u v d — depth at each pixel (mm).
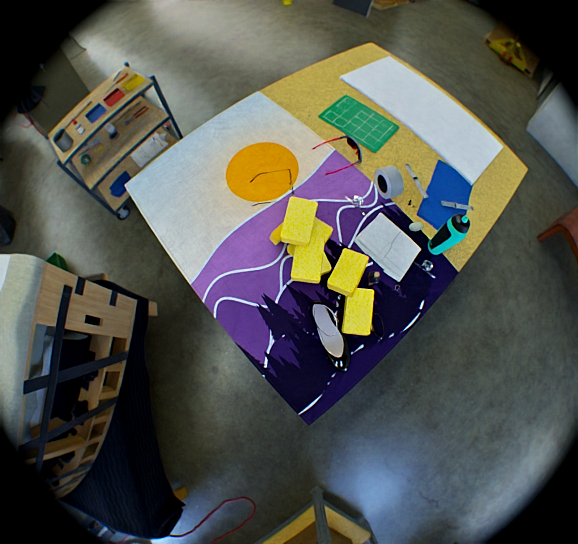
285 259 972
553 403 1581
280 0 2987
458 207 1015
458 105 1159
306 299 938
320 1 2971
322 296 940
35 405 687
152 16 3080
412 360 1748
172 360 1762
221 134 1115
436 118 1124
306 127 1117
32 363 674
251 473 1569
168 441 1617
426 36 2744
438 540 1341
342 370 855
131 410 1313
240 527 1434
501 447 1533
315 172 1057
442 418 1636
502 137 2255
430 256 971
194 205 1029
